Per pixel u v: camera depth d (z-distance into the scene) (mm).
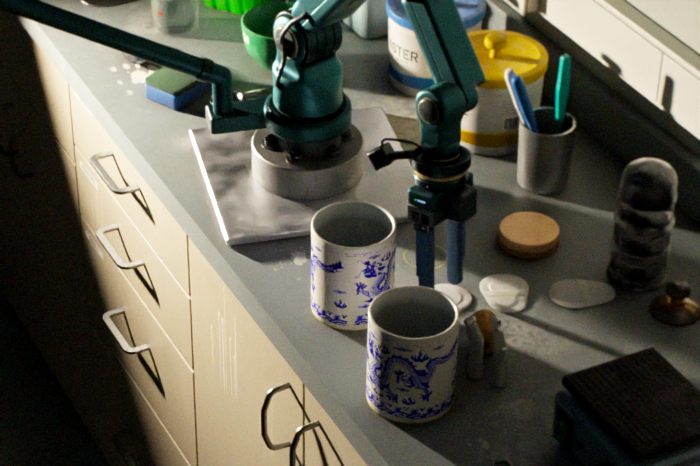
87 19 2321
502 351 2112
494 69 2475
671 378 2003
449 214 2185
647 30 2365
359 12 2775
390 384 2073
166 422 2856
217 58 2768
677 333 2211
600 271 2314
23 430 3499
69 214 3051
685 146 2396
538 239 2335
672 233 2372
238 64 2751
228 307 2440
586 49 2500
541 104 2631
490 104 2476
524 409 2112
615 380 2004
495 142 2512
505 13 2690
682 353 2181
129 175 2686
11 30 3073
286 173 2423
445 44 2142
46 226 3213
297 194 2437
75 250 3078
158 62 2375
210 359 2570
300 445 2329
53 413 3535
